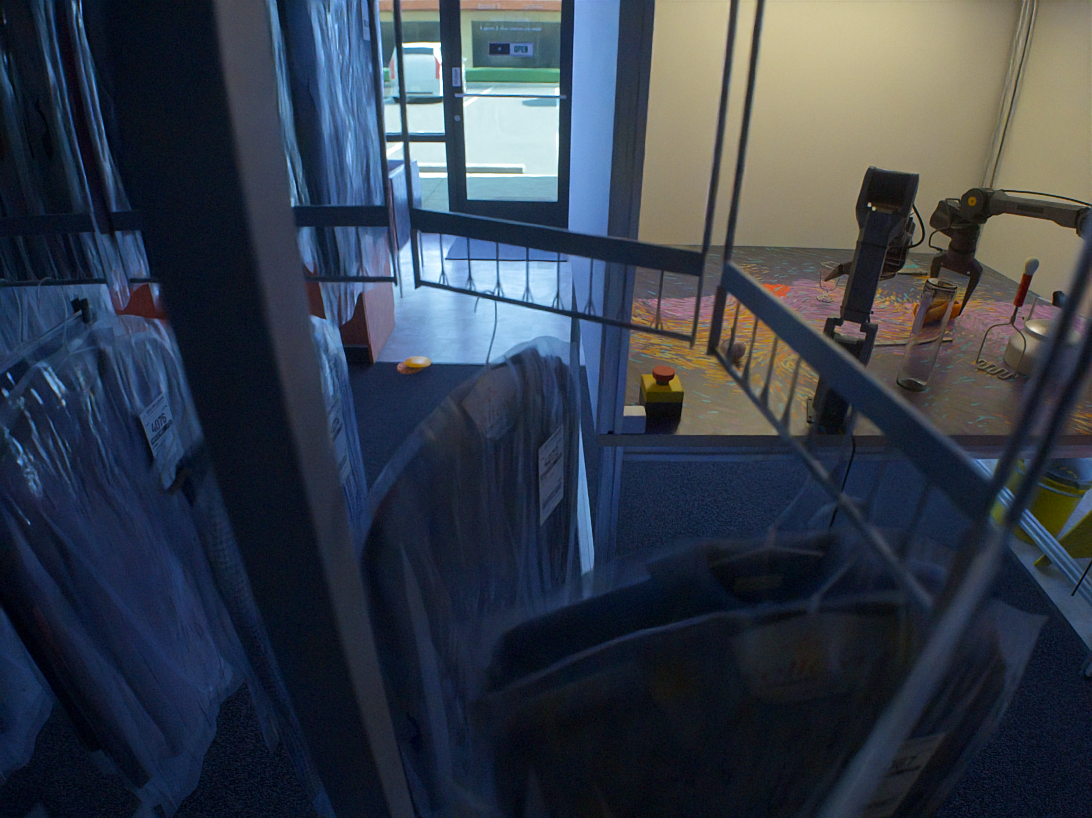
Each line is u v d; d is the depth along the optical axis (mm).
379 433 2585
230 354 347
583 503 1891
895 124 1963
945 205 1441
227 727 1440
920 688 191
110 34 262
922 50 1847
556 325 3621
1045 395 258
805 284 1820
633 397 1207
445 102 4777
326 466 431
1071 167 1684
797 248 2154
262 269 327
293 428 374
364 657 523
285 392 362
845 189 2068
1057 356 249
